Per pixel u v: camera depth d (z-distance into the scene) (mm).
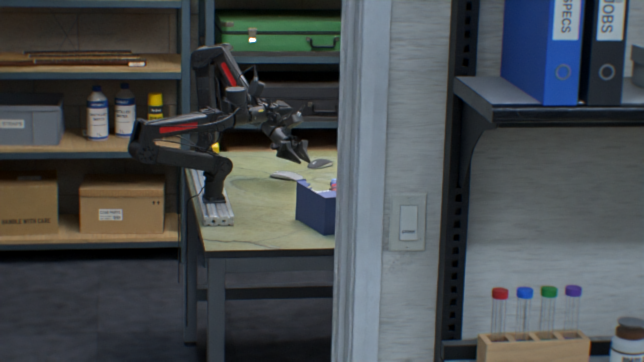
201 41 6090
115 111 6084
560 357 2567
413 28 2553
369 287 2651
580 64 2330
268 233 4047
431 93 2589
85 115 6277
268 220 4179
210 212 4135
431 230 2656
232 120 4195
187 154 4160
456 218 2595
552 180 2667
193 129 4151
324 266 3947
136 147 4081
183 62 5868
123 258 6132
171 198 6431
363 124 2573
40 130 5902
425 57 2570
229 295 5101
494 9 2567
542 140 2644
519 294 2541
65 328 5277
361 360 2686
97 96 6263
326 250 3925
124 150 5928
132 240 6030
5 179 6061
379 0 2517
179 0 5806
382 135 2580
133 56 5989
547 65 2266
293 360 5025
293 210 4293
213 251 3874
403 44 2558
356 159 2599
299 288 5137
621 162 2679
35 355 5006
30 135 5902
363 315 2664
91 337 5193
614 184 2689
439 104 2597
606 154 2671
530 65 2349
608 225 2708
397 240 2644
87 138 6071
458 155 2616
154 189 6043
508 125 2344
